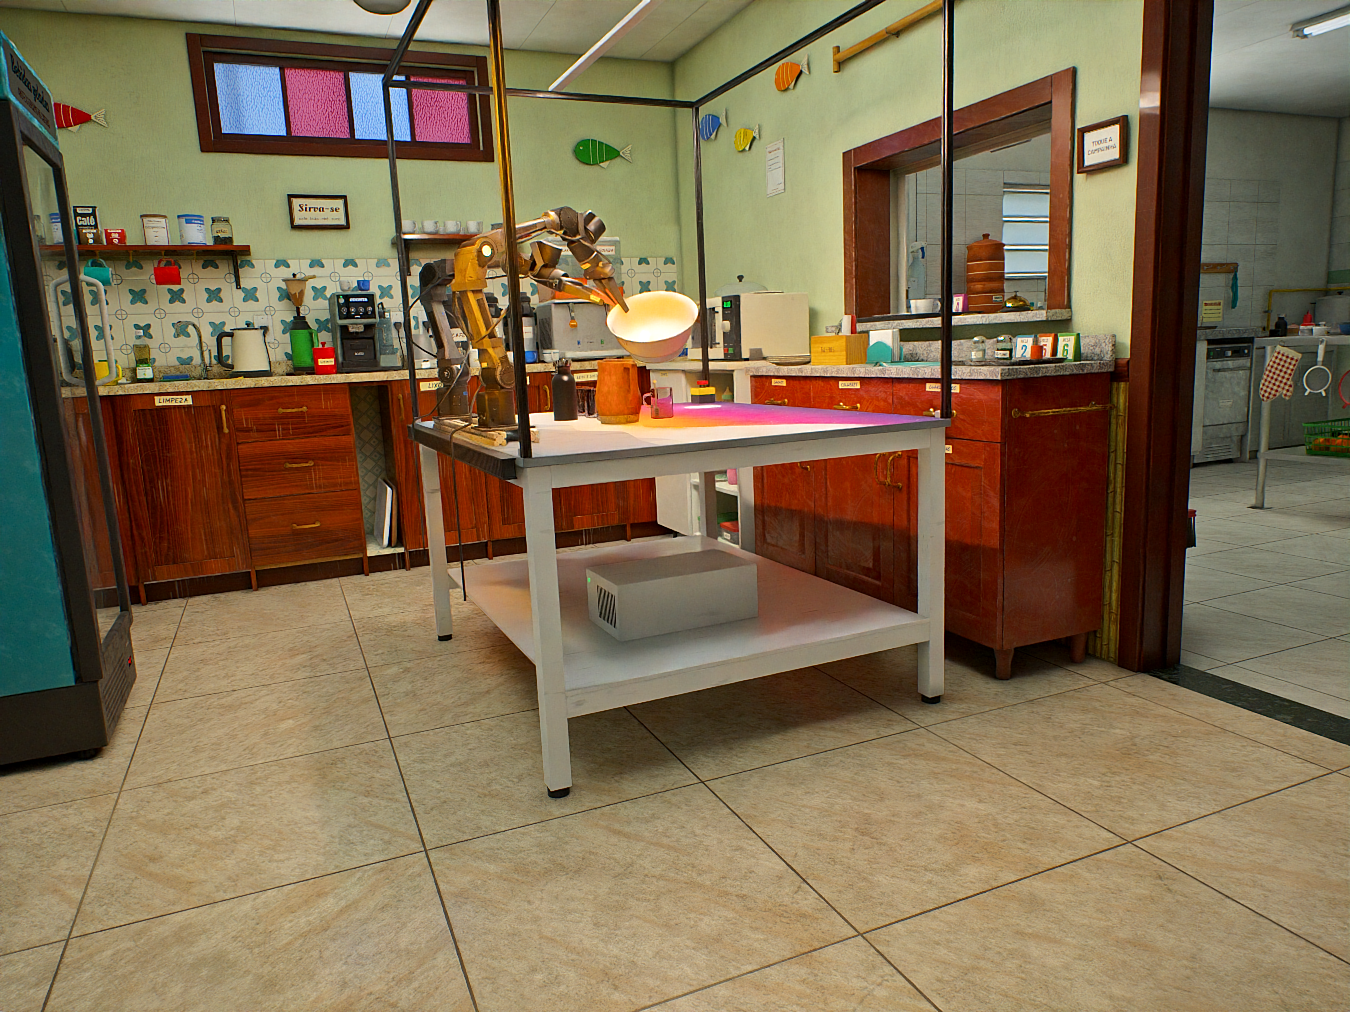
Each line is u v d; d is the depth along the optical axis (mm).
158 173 4011
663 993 1372
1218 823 1766
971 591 2553
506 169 1753
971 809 1861
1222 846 1688
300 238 4269
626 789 2013
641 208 4899
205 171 4080
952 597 2630
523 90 3023
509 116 4563
